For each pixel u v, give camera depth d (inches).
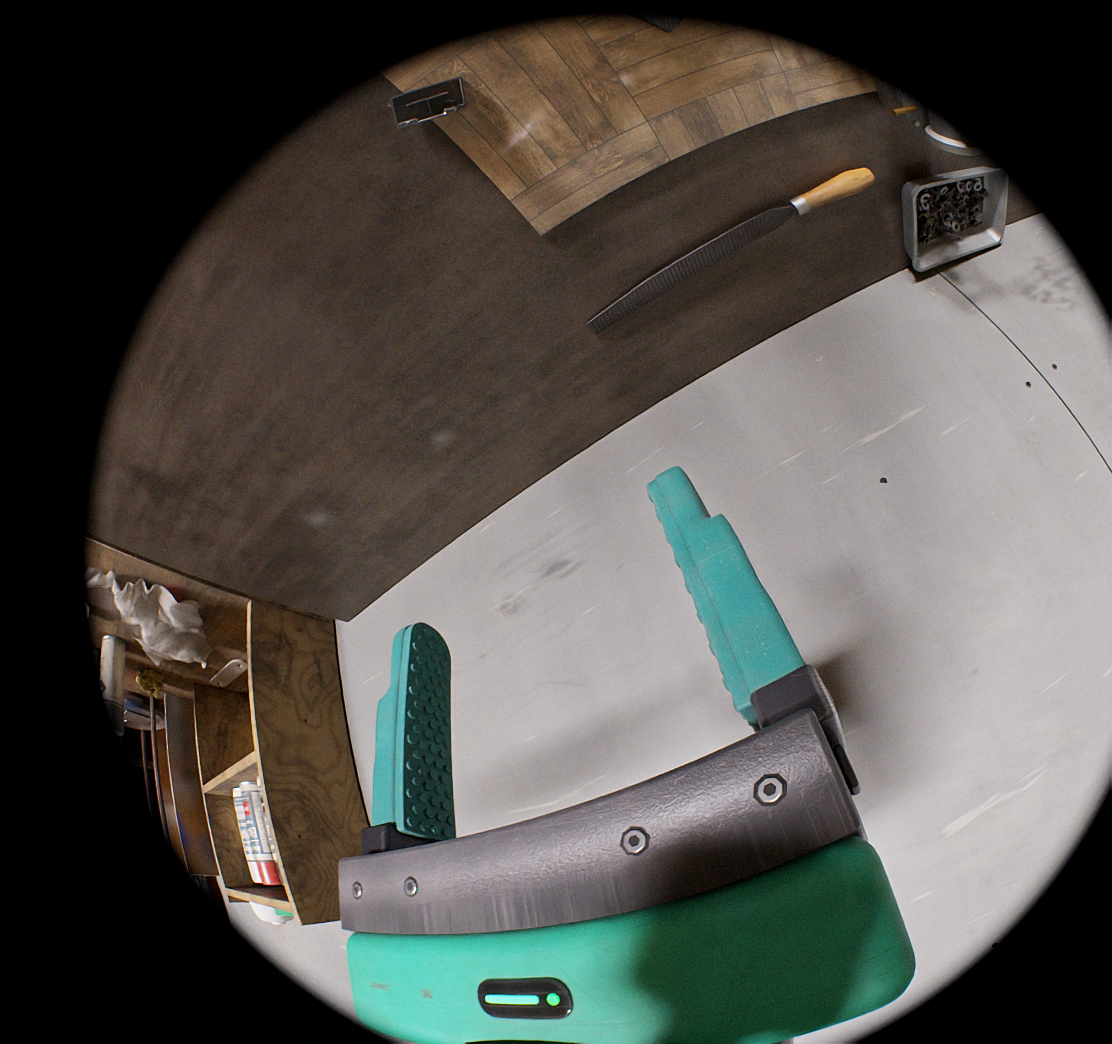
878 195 14.54
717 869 2.10
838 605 16.82
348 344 14.26
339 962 22.69
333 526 21.87
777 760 2.34
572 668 21.12
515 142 10.13
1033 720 11.80
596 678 20.46
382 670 27.06
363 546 24.17
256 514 18.65
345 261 11.51
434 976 2.17
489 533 25.76
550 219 13.07
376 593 28.45
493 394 19.22
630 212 13.83
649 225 14.51
